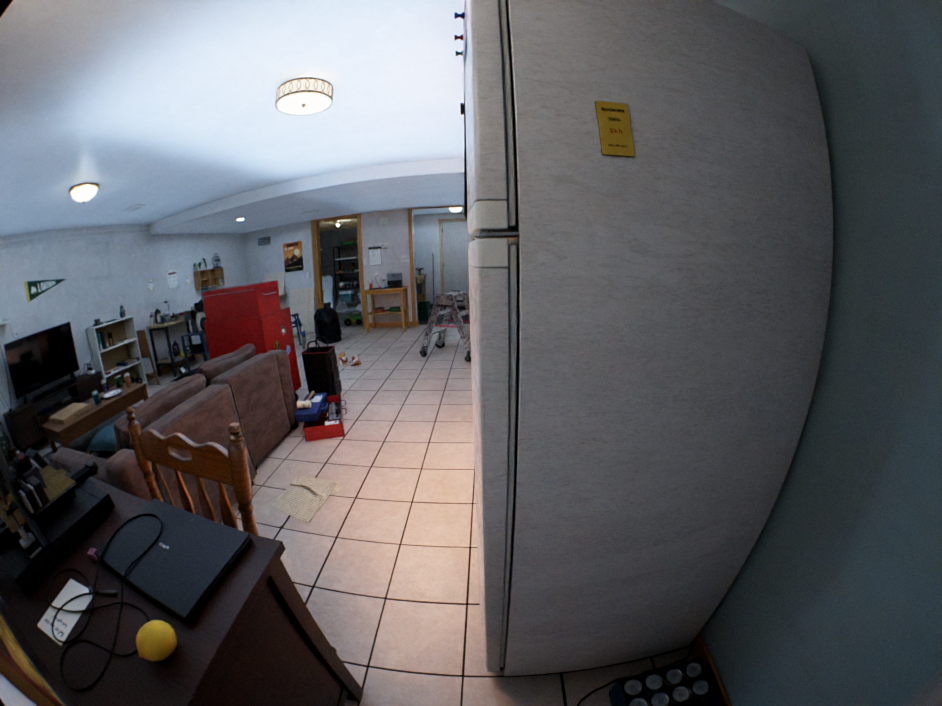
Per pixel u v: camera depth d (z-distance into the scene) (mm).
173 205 2840
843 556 348
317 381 2960
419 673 820
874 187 287
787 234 419
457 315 4092
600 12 333
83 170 1082
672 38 336
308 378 2948
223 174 2402
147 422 1094
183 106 1068
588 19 340
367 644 914
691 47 338
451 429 2528
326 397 2722
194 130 1383
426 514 1645
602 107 384
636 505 570
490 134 409
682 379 498
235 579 420
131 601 290
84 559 310
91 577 284
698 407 512
